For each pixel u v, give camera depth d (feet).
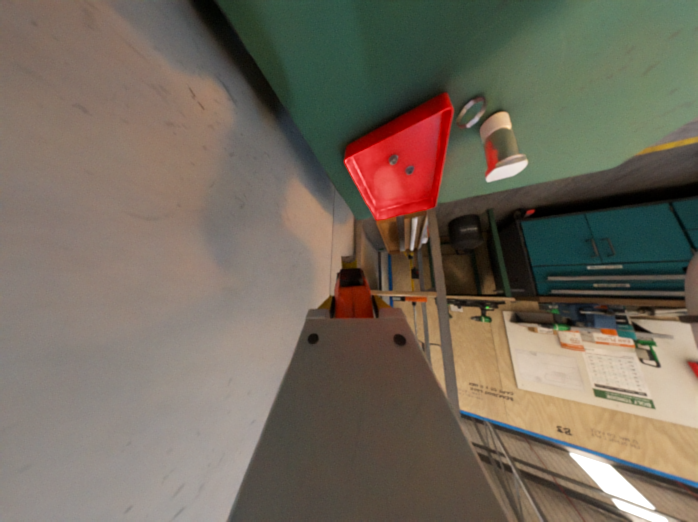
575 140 0.795
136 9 0.494
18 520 0.309
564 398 4.444
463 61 0.546
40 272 0.341
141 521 0.445
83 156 0.396
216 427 0.626
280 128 1.081
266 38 0.513
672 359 3.838
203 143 0.644
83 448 0.373
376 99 0.661
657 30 0.470
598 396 4.198
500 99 0.645
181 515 0.520
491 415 5.056
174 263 0.541
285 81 0.616
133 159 0.471
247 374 0.758
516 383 4.943
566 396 4.435
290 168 1.155
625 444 3.913
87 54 0.410
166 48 0.555
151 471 0.467
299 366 0.213
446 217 5.275
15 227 0.322
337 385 0.186
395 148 0.867
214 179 0.674
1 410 0.301
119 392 0.424
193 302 0.583
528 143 0.819
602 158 0.886
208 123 0.666
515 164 0.620
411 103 0.670
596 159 0.894
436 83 0.604
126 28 0.473
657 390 3.841
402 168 1.000
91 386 0.387
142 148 0.489
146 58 0.508
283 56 0.551
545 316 4.937
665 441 3.694
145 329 0.472
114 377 0.418
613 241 3.463
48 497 0.335
